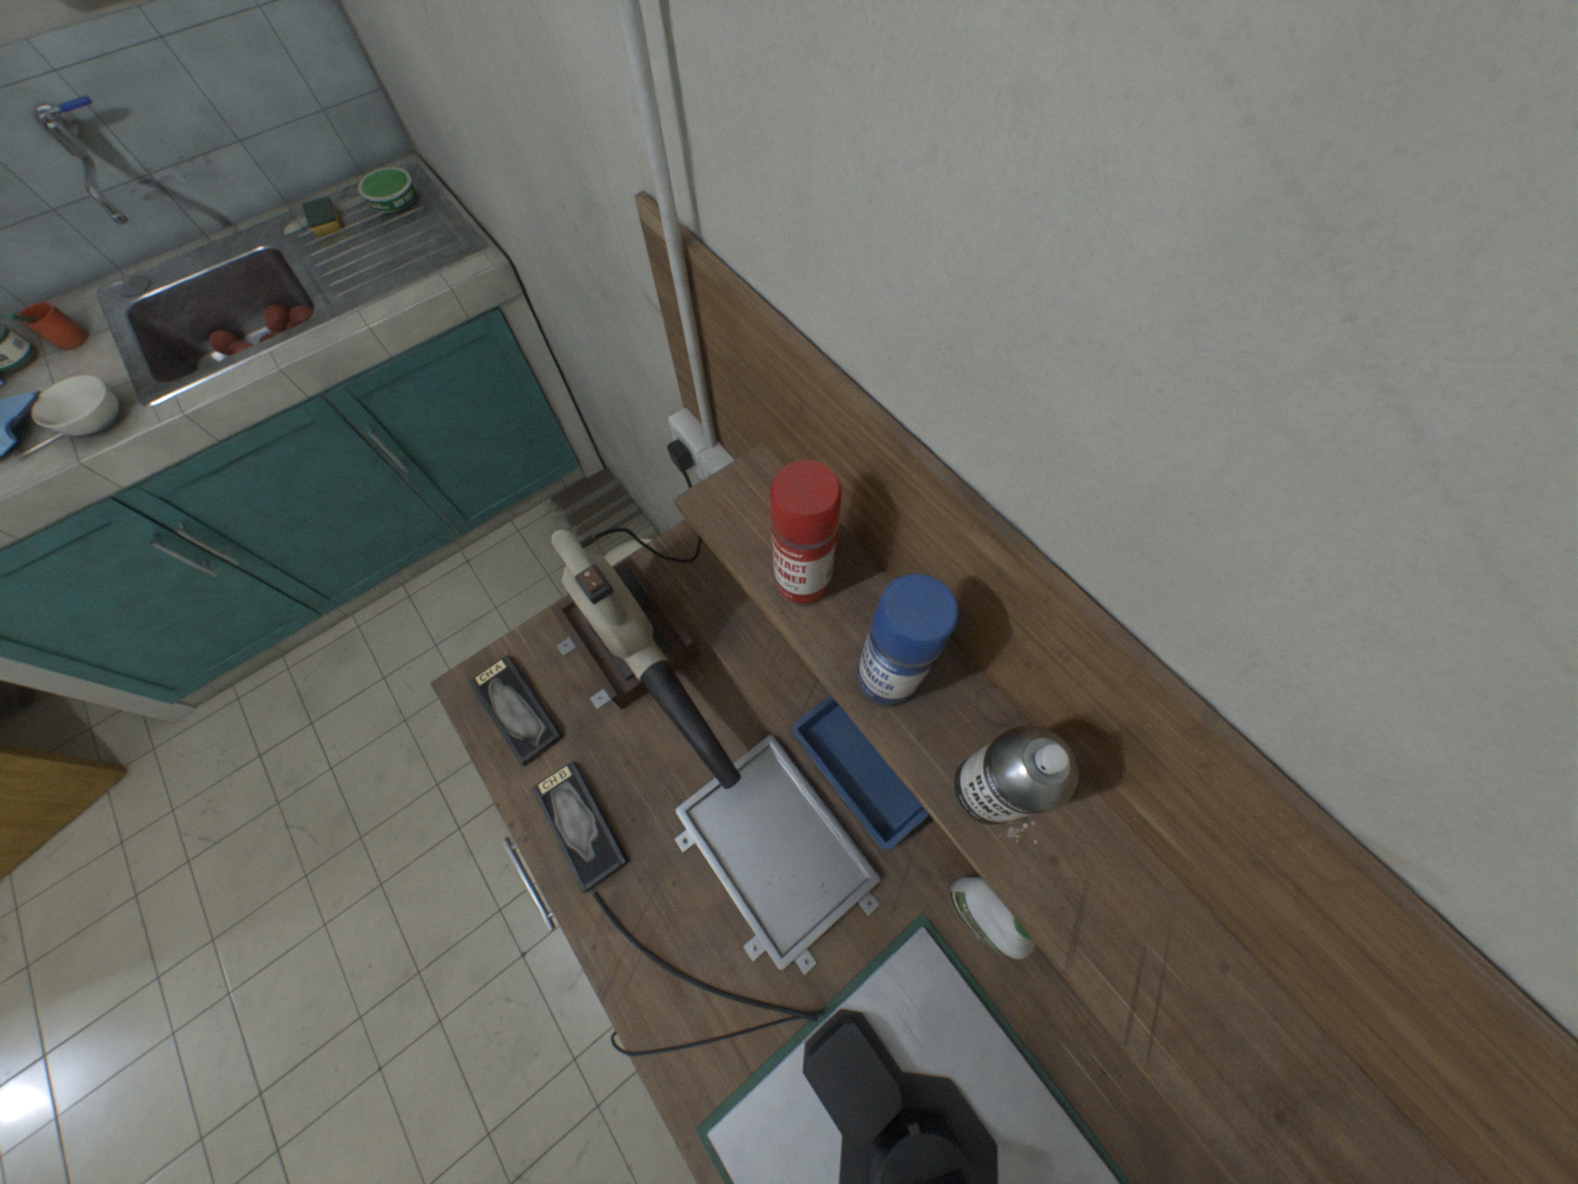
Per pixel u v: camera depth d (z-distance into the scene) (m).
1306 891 0.444
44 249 1.448
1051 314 0.364
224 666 1.892
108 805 1.844
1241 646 0.390
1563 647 0.256
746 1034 0.889
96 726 1.949
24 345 1.400
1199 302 0.294
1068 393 0.387
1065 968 0.548
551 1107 1.517
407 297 1.495
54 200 1.404
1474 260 0.214
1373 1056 0.491
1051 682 0.565
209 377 1.387
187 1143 1.497
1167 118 0.263
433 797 1.839
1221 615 0.389
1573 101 0.180
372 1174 1.467
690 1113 0.851
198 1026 1.600
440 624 2.083
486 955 1.660
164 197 1.510
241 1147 1.492
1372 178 0.223
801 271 0.549
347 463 1.673
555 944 1.669
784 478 0.553
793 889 0.966
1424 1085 0.460
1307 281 0.255
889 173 0.403
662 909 0.960
